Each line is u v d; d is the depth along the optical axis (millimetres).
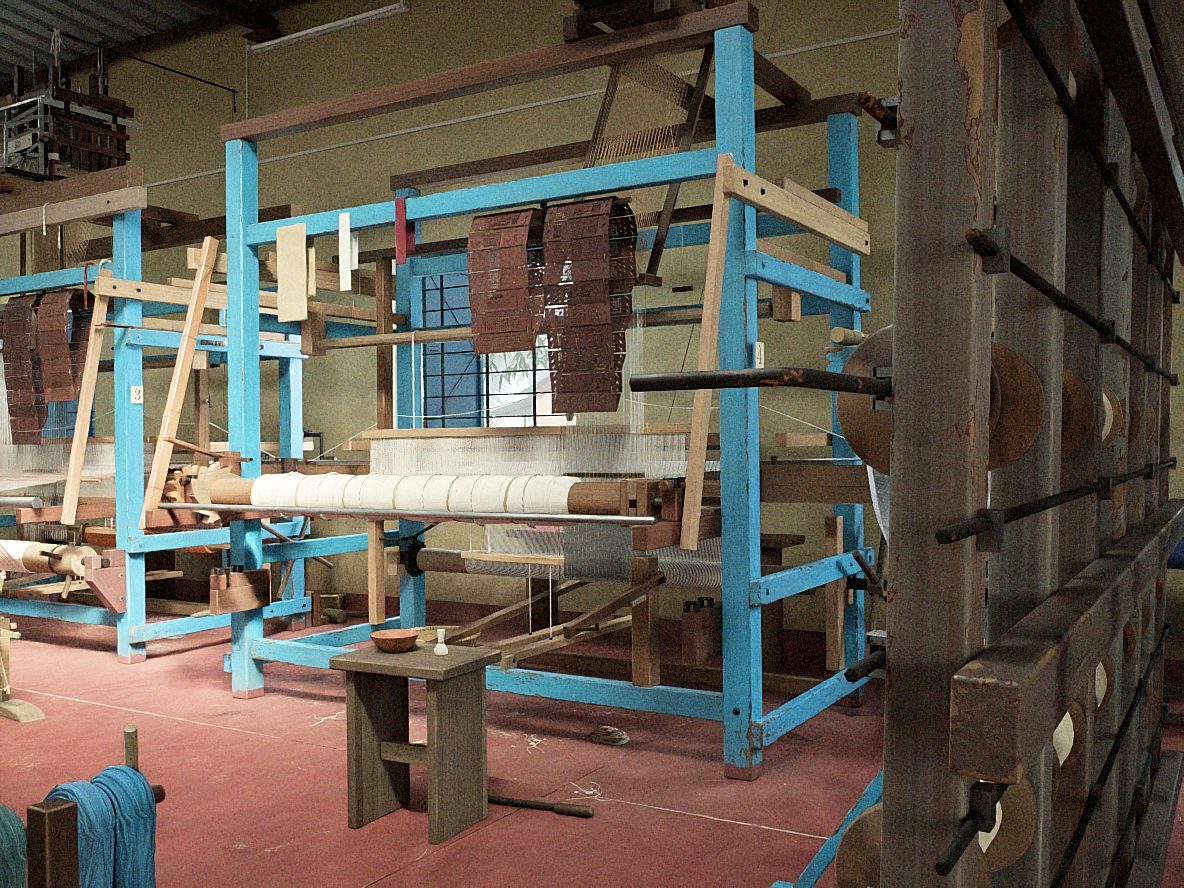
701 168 3080
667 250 5142
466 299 6589
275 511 3407
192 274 6891
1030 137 513
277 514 3598
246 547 4036
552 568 4338
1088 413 645
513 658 3475
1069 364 663
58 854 1227
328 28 6233
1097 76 642
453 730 2607
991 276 382
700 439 2826
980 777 337
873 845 438
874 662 374
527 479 3064
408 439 4400
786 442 3476
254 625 4064
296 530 5497
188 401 6916
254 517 4014
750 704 2992
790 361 4828
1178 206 1011
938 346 368
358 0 6150
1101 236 655
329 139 6270
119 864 1314
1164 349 1244
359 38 6147
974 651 373
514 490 3071
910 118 373
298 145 6400
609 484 2954
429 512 3085
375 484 3346
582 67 3328
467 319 6595
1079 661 442
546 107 5492
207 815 2767
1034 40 422
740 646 3003
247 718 3758
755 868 2383
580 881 2325
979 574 376
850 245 3669
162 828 2674
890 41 4588
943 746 368
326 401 6290
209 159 6805
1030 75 513
